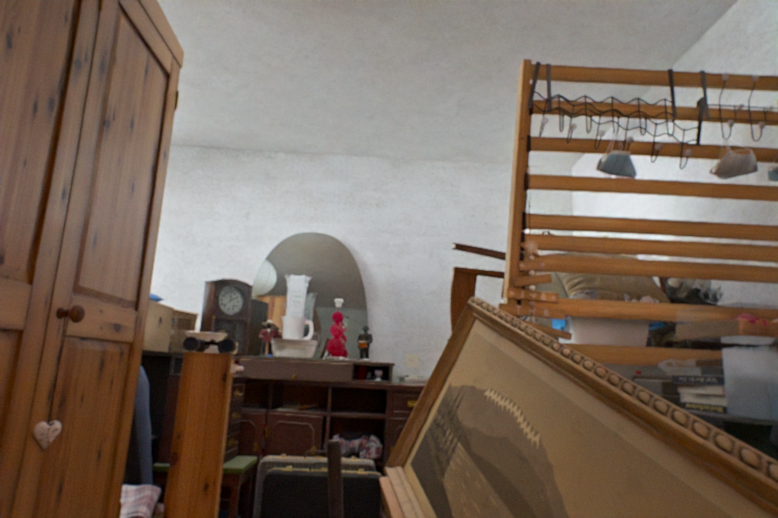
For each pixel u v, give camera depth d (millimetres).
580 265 1679
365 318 3728
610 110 1819
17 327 1063
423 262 3882
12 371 1067
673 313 1647
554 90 2998
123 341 1510
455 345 1678
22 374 1086
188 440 1802
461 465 1385
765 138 2051
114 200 1420
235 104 3328
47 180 1146
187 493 1774
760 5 2127
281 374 3167
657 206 2794
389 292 3830
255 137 3792
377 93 3113
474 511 1254
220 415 1841
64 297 1214
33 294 1105
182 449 1793
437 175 4019
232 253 3849
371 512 2559
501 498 1187
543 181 1751
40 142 1108
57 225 1174
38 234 1122
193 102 3331
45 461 1189
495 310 1523
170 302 3765
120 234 1462
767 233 1730
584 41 2559
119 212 1450
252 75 2987
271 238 3880
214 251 3847
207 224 3885
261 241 3873
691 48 2574
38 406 1144
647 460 895
